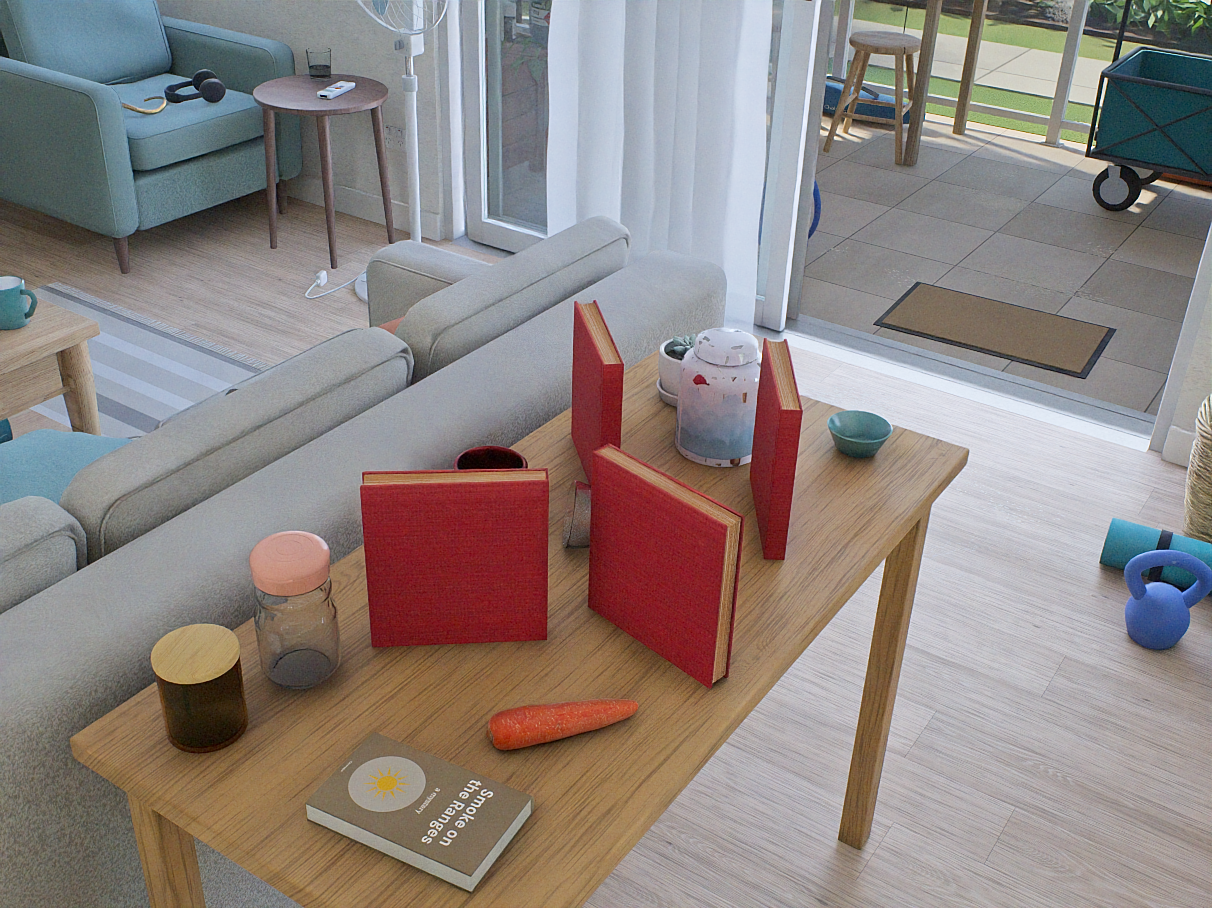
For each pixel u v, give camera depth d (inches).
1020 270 174.10
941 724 97.39
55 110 154.03
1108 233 187.07
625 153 145.78
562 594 60.04
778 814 89.14
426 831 46.35
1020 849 87.14
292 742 51.25
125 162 155.56
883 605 77.13
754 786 91.33
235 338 149.18
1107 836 88.37
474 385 73.94
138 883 58.98
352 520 63.97
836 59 237.75
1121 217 192.96
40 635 53.90
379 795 47.76
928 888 84.06
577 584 60.73
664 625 55.50
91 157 153.95
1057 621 108.63
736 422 68.82
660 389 76.02
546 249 86.88
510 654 56.26
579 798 49.18
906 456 71.78
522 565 54.95
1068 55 214.97
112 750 50.56
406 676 54.81
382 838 46.17
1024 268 174.74
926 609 109.47
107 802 55.73
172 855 54.10
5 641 53.50
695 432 69.62
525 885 45.57
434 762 49.29
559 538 63.92
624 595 56.89
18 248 169.74
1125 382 146.75
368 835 46.49
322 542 52.44
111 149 153.46
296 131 176.74
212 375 140.78
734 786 91.27
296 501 63.13
